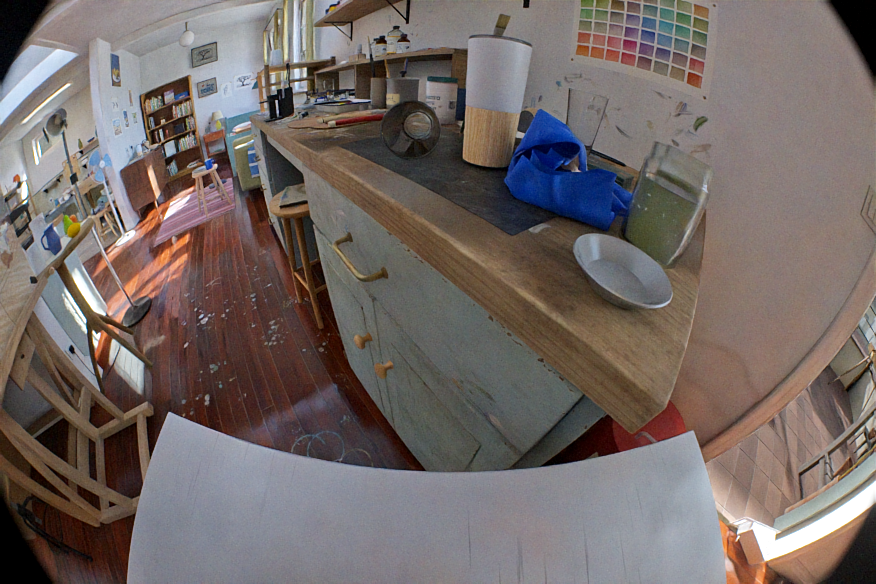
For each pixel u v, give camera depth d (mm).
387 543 146
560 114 715
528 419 235
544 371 196
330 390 1044
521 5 583
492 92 302
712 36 242
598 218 249
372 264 391
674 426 538
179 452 158
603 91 573
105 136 1230
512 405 247
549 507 169
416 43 998
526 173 260
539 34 610
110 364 841
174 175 3340
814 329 248
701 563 89
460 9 744
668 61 381
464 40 819
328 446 870
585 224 274
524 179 267
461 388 319
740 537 372
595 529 149
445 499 176
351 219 393
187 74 2602
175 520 109
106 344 921
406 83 709
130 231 1967
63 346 477
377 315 471
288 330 1249
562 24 538
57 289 499
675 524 132
